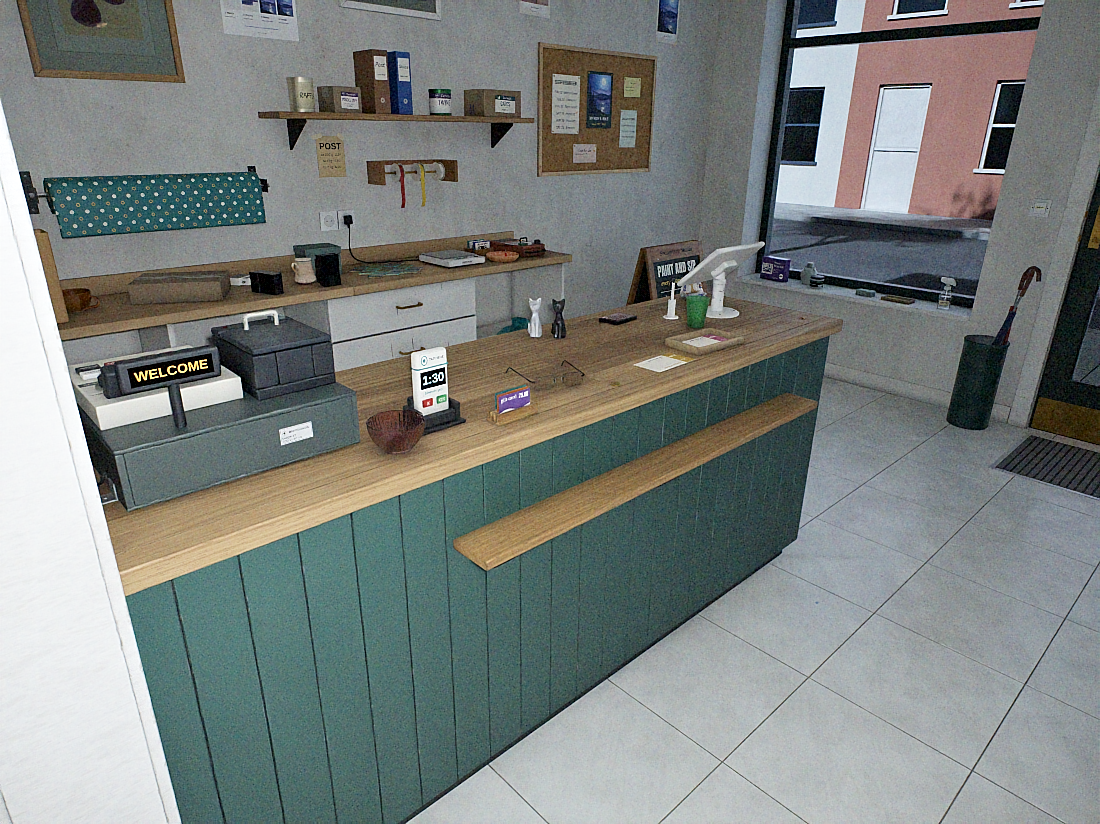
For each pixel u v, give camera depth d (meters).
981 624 2.319
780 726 1.912
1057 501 3.105
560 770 1.773
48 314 0.720
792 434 2.375
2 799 0.819
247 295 2.657
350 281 2.920
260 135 2.881
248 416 1.219
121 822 0.921
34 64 2.321
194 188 2.619
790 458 2.416
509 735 1.744
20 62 2.314
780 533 2.532
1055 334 3.672
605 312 2.387
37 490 0.752
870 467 3.401
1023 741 1.874
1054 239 3.576
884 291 4.465
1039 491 3.190
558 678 1.822
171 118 2.650
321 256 2.760
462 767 1.651
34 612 0.782
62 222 2.369
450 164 3.418
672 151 4.650
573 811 1.667
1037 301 3.694
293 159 2.997
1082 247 3.501
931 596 2.457
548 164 3.944
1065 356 3.663
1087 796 1.720
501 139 3.696
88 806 0.885
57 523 0.773
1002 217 3.717
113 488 1.147
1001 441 3.707
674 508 1.984
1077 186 3.443
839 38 4.296
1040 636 2.267
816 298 4.573
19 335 0.704
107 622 0.839
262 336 1.329
